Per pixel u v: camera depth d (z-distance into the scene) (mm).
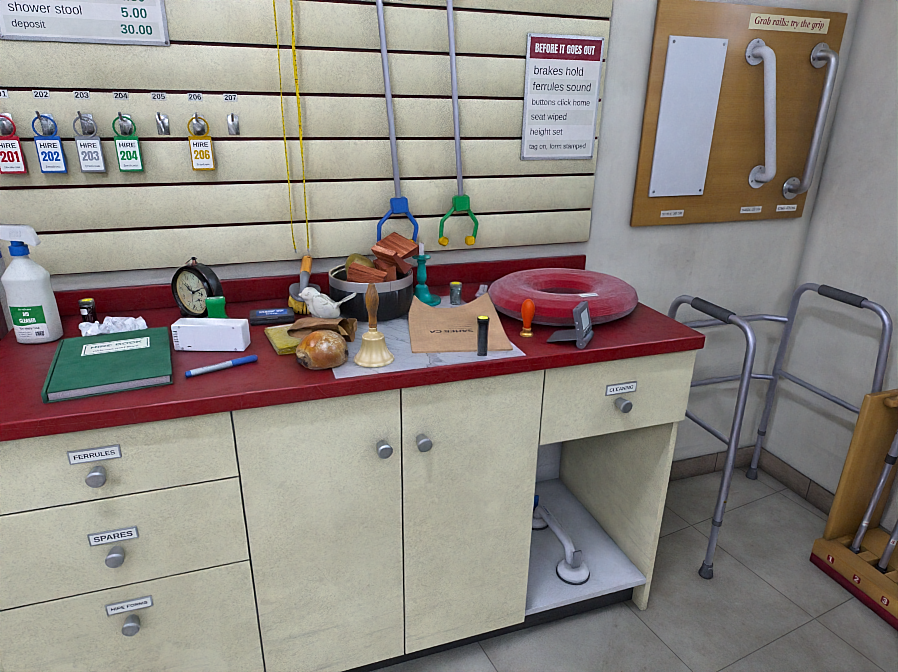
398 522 1328
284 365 1203
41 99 1279
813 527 2104
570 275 1623
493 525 1421
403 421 1241
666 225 1932
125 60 1303
